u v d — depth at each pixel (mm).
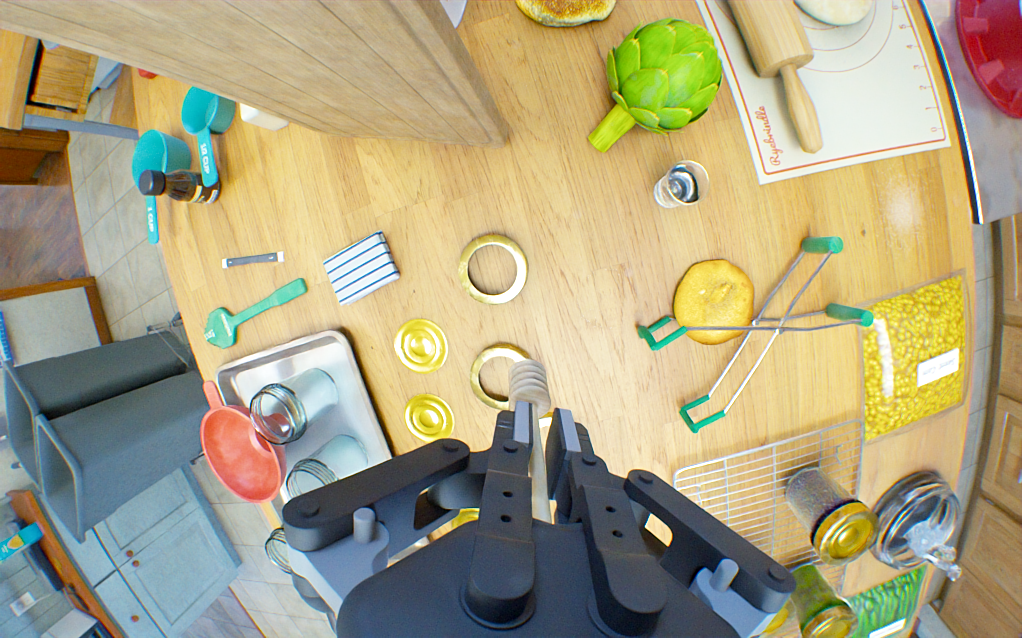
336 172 413
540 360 424
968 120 271
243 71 198
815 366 368
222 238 462
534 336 419
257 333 485
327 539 78
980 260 933
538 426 169
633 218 371
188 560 1619
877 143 294
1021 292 766
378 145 398
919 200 297
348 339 460
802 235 340
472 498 117
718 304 359
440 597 66
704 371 394
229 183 441
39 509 983
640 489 109
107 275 1706
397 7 128
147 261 1613
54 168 1639
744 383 333
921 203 297
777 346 372
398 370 458
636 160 357
